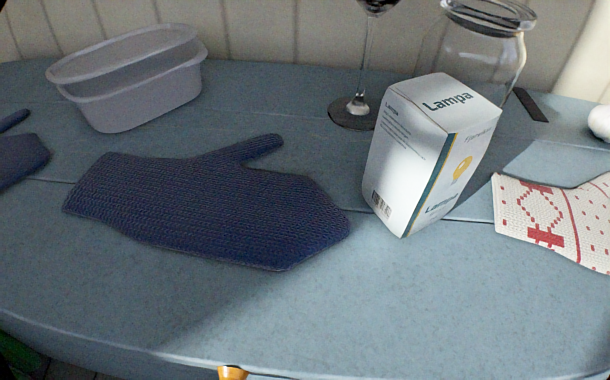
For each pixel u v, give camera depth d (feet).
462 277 0.759
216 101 1.249
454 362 0.619
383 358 0.625
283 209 0.845
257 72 1.427
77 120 1.139
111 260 0.746
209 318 0.667
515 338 0.652
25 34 1.532
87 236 0.788
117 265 0.738
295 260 0.748
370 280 0.746
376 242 0.821
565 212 0.879
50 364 1.758
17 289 0.664
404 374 0.603
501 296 0.724
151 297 0.690
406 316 0.688
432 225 0.867
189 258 0.765
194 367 0.952
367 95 1.328
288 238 0.778
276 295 0.711
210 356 0.612
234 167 0.961
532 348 0.635
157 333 0.635
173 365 0.980
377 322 0.677
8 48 1.594
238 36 1.525
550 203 0.902
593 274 0.763
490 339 0.652
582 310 0.692
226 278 0.734
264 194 0.882
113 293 0.688
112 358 1.091
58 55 1.642
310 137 1.114
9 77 1.401
